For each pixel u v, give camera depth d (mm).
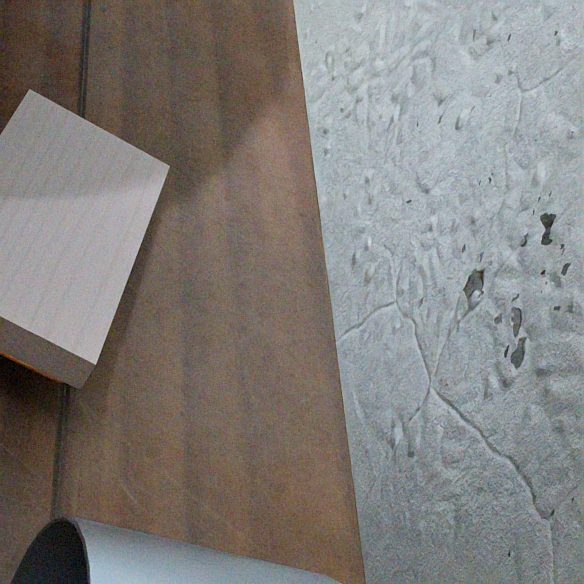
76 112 404
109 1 451
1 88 394
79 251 334
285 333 386
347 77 683
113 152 378
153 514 319
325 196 665
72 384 309
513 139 515
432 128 580
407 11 639
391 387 547
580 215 460
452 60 581
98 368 341
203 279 383
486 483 465
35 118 370
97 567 222
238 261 396
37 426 319
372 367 567
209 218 402
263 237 410
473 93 555
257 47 479
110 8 449
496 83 540
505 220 503
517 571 435
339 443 367
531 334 466
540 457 441
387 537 516
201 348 364
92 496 313
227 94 450
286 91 470
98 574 221
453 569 469
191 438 341
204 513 327
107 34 438
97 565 223
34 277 317
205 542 321
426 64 603
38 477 309
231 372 364
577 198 464
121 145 383
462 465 482
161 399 344
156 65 441
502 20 550
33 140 361
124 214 357
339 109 680
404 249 571
